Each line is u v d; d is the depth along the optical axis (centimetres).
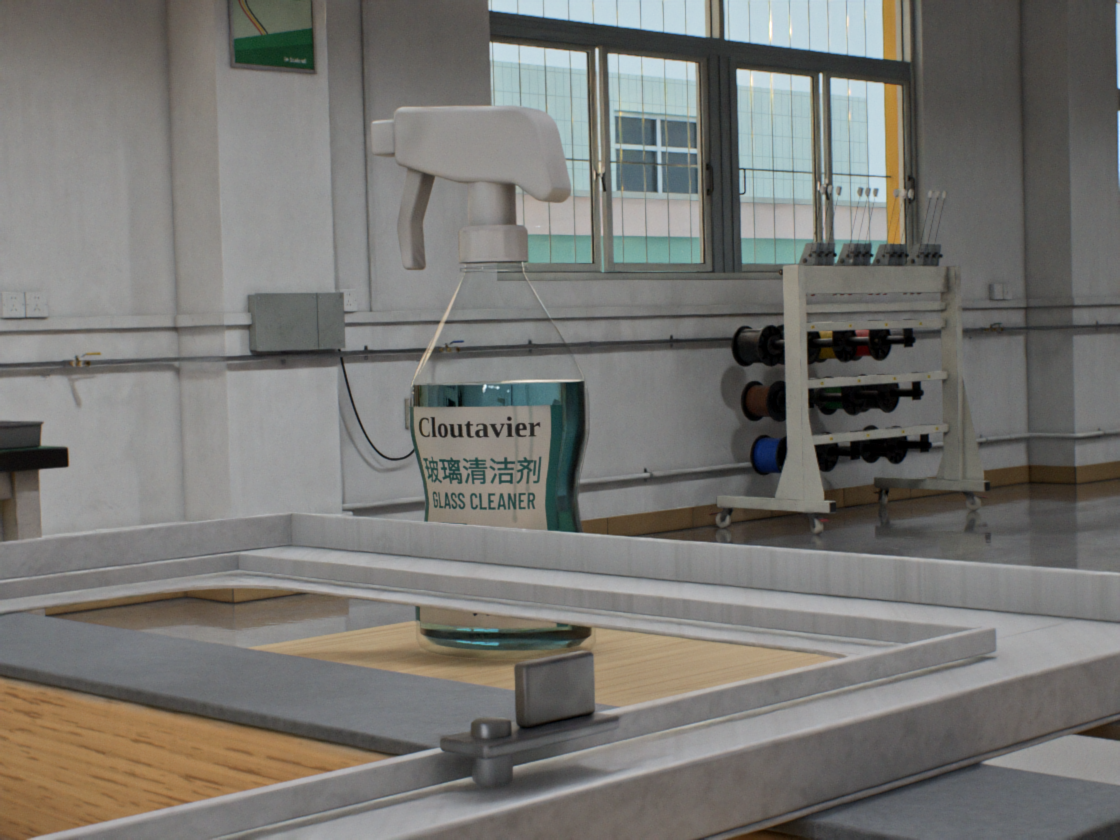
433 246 819.0
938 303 972.5
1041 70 1115.1
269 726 49.3
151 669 56.5
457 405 89.2
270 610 694.1
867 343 943.3
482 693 51.3
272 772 49.3
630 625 61.2
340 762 47.4
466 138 90.0
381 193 799.4
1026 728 42.9
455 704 49.9
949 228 1076.6
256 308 713.7
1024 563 765.8
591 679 41.4
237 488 715.5
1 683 58.5
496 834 32.0
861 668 49.4
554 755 42.0
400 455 807.9
